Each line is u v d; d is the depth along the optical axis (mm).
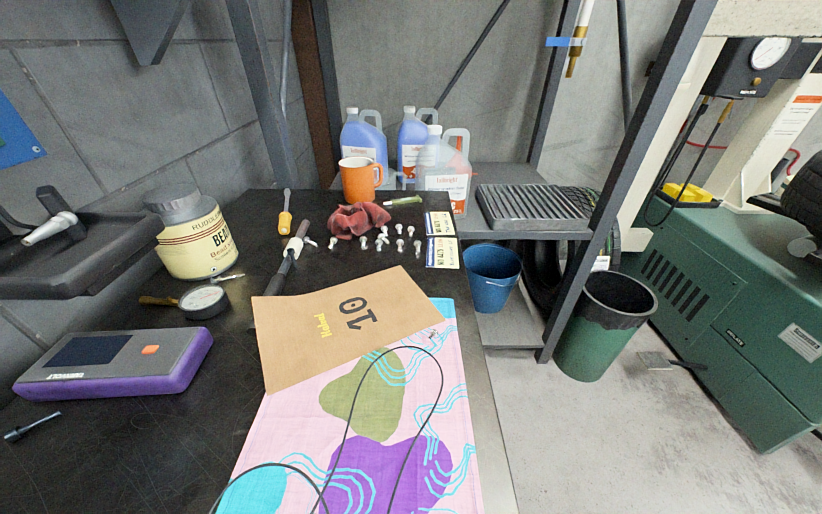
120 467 286
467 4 1275
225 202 796
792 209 1056
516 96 1486
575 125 1569
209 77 730
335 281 507
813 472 1077
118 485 274
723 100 1501
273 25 1059
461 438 308
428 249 585
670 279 1483
